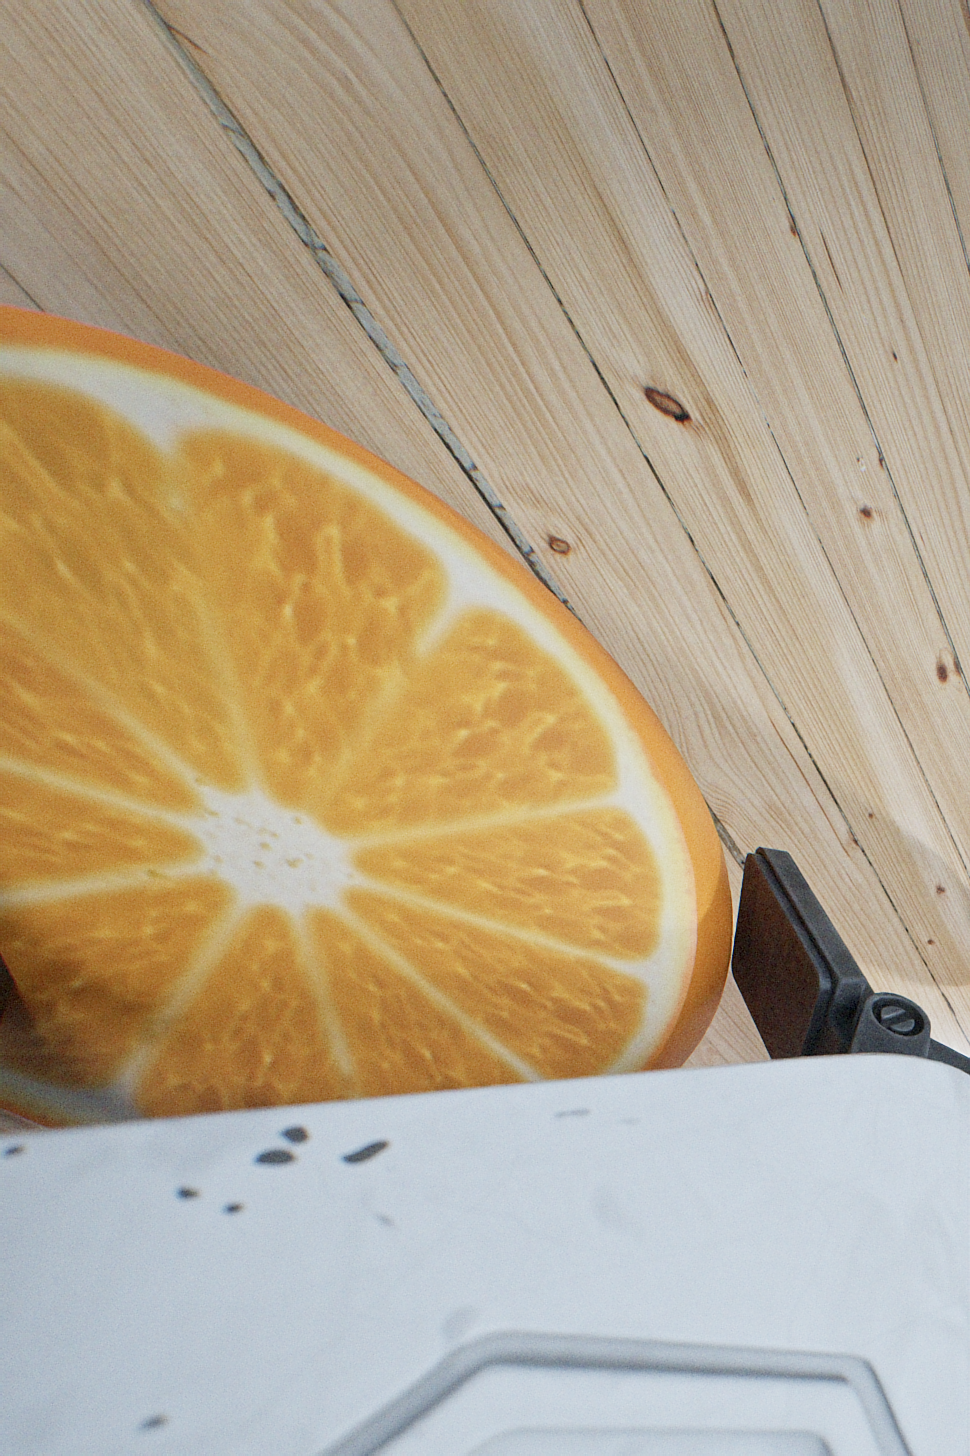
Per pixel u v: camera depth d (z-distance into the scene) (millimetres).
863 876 191
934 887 215
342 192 96
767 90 141
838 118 154
